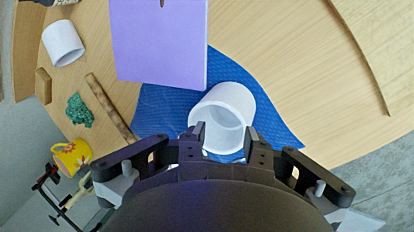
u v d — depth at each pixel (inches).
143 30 9.65
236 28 8.46
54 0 8.07
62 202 44.31
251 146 5.28
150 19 9.18
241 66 9.31
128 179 3.35
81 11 10.88
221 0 7.97
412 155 35.85
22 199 53.92
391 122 7.51
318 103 8.81
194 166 2.99
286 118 9.90
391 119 7.45
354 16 5.83
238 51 9.03
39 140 35.05
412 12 4.34
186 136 4.95
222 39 8.98
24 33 11.57
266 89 9.51
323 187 3.12
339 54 7.26
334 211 2.75
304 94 8.87
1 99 15.19
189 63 9.73
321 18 6.81
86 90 14.98
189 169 2.89
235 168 3.66
